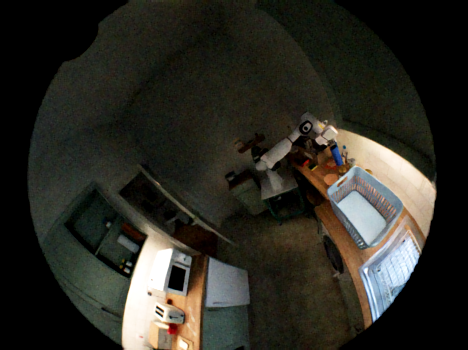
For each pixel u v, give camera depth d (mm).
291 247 1312
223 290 822
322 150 921
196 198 2310
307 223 1422
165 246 1200
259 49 782
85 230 402
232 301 772
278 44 523
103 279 230
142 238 831
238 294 908
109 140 1055
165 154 1812
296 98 1034
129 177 1217
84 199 421
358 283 158
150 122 1507
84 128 598
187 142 1733
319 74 287
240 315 676
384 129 137
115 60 324
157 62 864
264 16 265
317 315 355
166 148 1759
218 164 1945
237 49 1005
